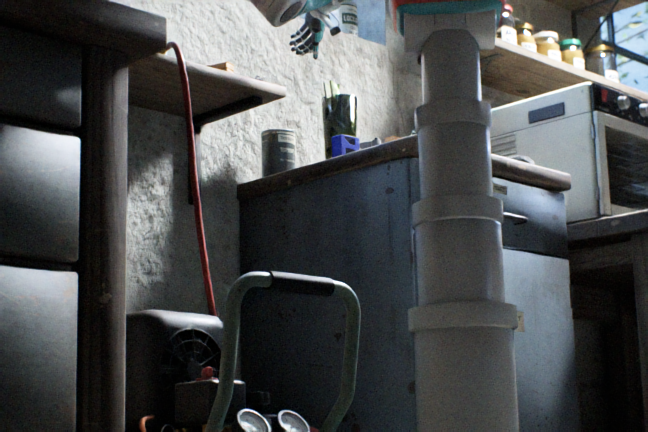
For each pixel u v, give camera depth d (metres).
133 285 2.333
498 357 1.723
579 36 3.618
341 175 2.338
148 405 1.833
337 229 2.327
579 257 2.665
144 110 2.420
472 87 1.830
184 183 2.462
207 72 2.233
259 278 1.674
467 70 1.830
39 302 1.436
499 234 1.790
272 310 2.434
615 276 3.142
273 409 2.396
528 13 3.446
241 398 1.780
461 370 1.708
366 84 2.905
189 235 2.450
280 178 2.453
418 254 1.800
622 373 3.348
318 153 2.751
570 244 2.670
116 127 1.577
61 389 1.438
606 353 3.447
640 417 3.352
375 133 2.900
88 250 1.516
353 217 2.300
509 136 2.859
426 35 1.852
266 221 2.481
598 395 3.385
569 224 2.652
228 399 1.639
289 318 2.395
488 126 1.831
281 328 2.408
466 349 1.712
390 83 2.969
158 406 1.836
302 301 2.373
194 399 1.765
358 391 2.235
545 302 2.419
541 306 2.408
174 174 2.448
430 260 1.769
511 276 2.356
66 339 1.454
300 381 2.350
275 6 2.055
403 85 3.003
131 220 2.354
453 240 1.755
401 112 2.980
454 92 1.818
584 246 2.698
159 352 1.853
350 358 1.800
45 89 1.490
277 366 2.403
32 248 1.441
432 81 1.836
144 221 2.376
